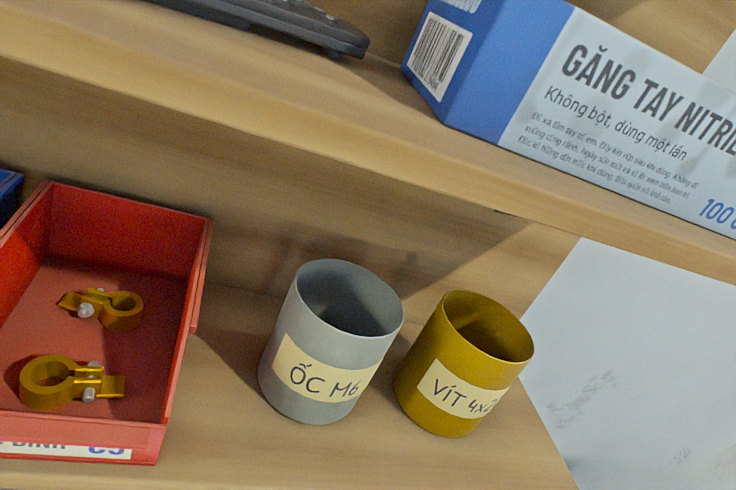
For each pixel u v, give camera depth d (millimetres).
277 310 429
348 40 245
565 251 478
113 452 257
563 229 210
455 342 344
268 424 326
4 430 221
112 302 341
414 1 321
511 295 500
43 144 332
